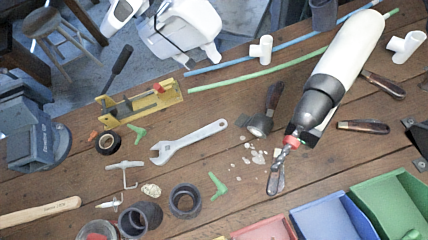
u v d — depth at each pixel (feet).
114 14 1.132
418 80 1.889
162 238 1.746
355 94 1.926
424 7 2.128
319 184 1.717
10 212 2.008
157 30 1.307
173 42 1.416
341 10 2.255
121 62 1.818
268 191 1.710
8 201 2.050
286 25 5.437
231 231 1.691
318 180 1.743
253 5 2.788
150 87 2.266
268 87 2.071
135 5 1.175
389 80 1.899
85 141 2.155
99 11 7.247
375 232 1.339
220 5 2.869
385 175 1.550
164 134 2.057
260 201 1.737
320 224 1.610
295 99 1.990
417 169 1.648
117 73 1.897
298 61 2.088
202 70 2.203
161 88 1.668
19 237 1.916
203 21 1.155
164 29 1.369
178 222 1.770
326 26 2.087
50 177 2.073
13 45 5.564
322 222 1.612
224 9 2.835
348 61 1.101
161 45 1.528
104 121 2.028
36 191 2.044
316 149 1.813
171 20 1.236
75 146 2.152
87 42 6.831
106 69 6.343
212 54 1.385
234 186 1.805
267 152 1.862
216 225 1.721
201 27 1.153
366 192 1.638
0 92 1.928
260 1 2.795
